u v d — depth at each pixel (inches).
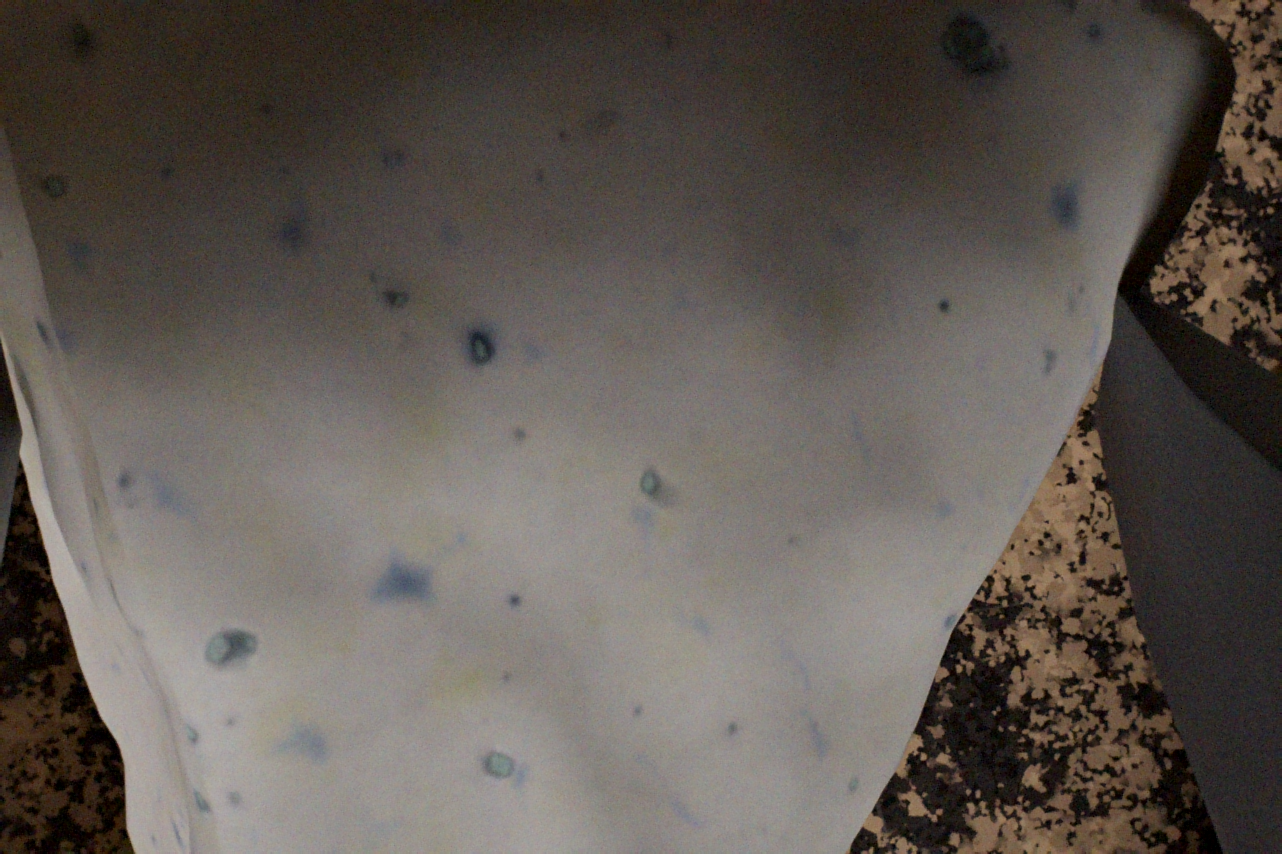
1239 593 4.27
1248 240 13.17
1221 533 4.32
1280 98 13.33
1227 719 4.40
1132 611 12.75
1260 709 4.23
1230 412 4.29
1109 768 12.59
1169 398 4.54
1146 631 4.79
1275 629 4.12
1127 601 12.76
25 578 12.45
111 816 12.25
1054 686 12.65
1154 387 4.65
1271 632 4.14
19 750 12.28
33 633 12.40
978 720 12.59
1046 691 12.64
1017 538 12.79
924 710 12.59
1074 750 12.59
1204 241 13.16
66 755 12.29
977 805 12.51
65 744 12.30
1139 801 12.56
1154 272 13.11
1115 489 5.00
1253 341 13.06
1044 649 12.68
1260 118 13.31
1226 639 4.36
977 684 12.63
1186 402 4.42
